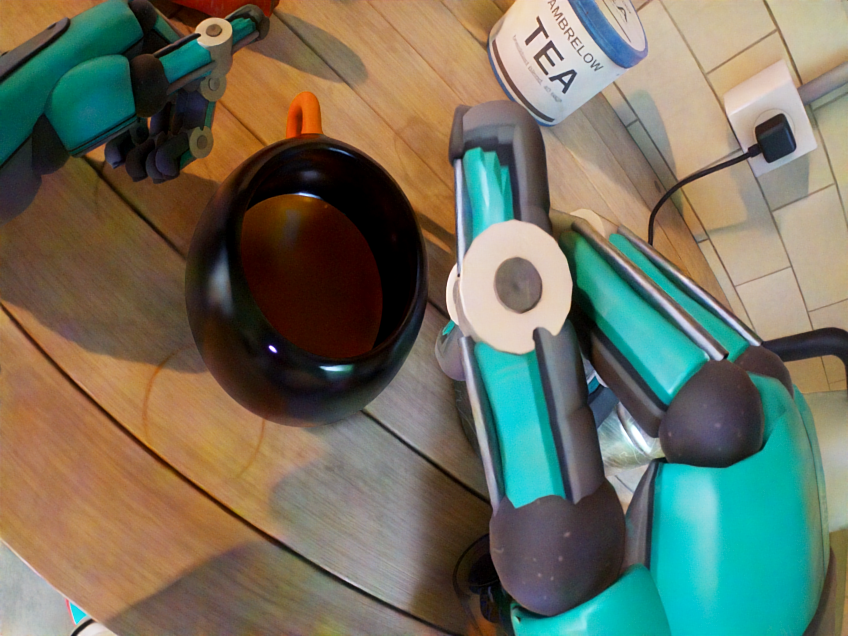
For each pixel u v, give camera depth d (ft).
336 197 0.716
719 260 1.852
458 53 1.085
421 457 0.771
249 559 0.556
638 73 1.443
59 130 0.233
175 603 0.476
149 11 0.282
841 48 0.956
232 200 0.466
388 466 0.726
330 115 0.806
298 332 0.647
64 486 0.421
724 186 1.583
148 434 0.512
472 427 0.788
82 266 0.493
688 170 1.623
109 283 0.515
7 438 0.380
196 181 0.625
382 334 0.721
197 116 0.371
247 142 0.691
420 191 0.900
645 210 1.548
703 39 1.230
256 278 0.623
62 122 0.232
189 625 0.478
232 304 0.449
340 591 0.624
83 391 0.483
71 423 0.446
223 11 0.643
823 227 1.433
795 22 1.005
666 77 1.400
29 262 0.440
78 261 0.490
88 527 0.429
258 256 0.631
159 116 0.395
